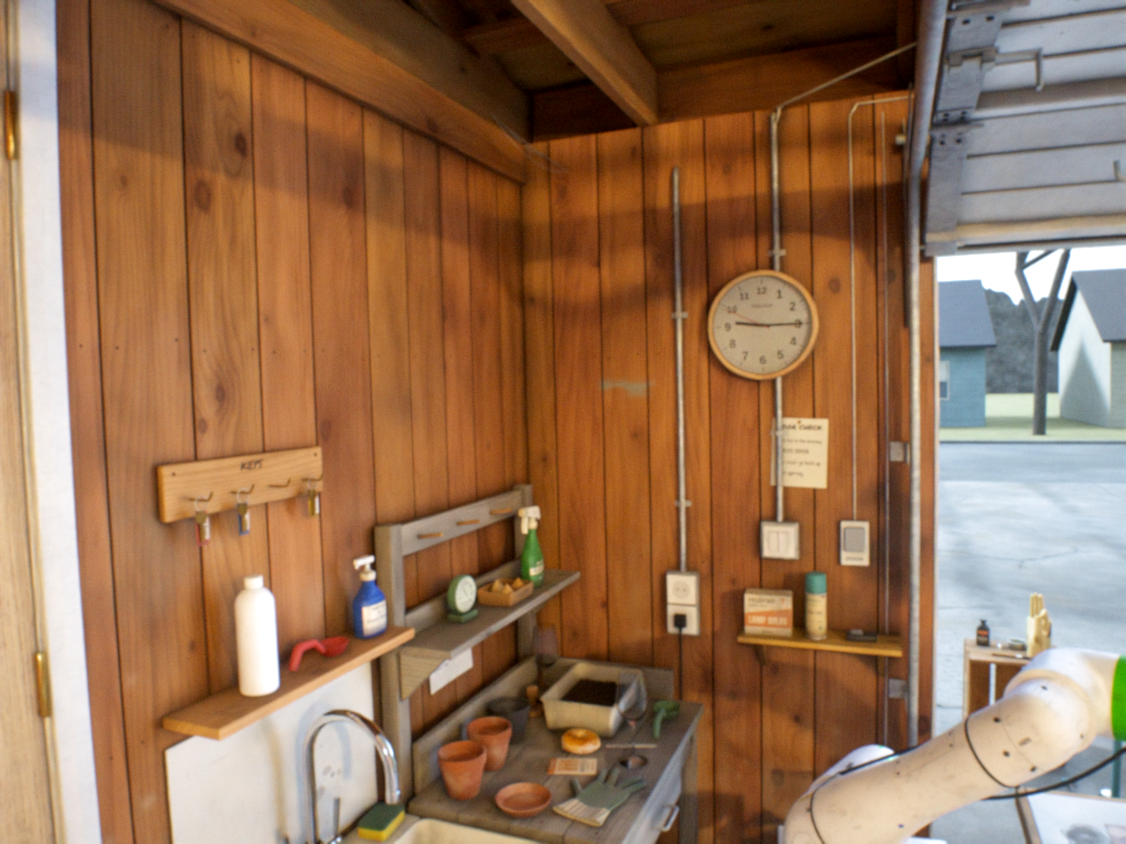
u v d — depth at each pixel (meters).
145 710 1.202
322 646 1.479
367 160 1.735
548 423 2.469
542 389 2.470
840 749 2.185
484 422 2.237
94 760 1.118
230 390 1.370
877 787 1.162
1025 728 1.006
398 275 1.847
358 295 1.707
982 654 3.676
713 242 2.242
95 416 1.129
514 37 2.091
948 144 1.539
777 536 2.173
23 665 1.026
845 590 2.158
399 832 1.648
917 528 1.989
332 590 1.622
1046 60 1.238
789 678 2.230
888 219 2.063
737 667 2.285
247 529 1.354
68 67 1.083
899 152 2.043
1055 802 1.687
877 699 2.159
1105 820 1.604
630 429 2.368
